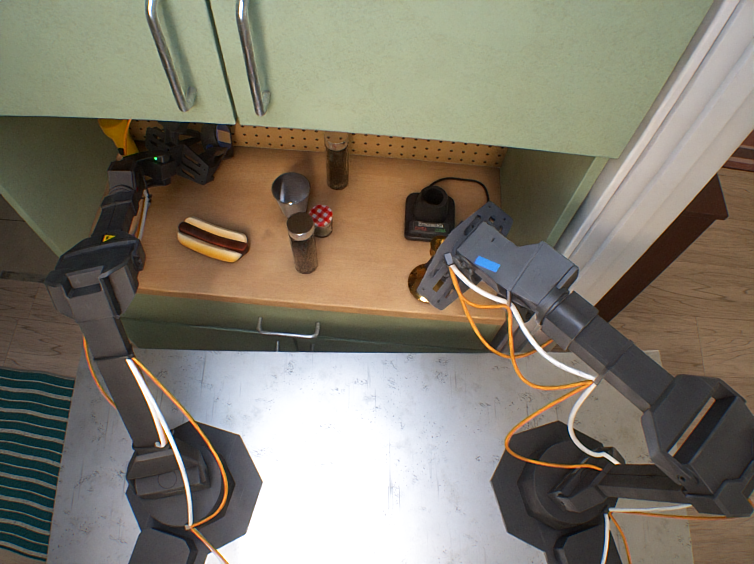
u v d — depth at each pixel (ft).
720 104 1.659
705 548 5.392
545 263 1.798
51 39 1.667
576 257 2.715
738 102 1.638
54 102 1.943
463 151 3.718
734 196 7.547
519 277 1.809
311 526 2.689
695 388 1.567
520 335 3.713
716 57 1.540
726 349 6.462
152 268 3.460
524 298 1.823
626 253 2.637
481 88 1.756
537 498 2.538
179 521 2.430
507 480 2.788
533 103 1.792
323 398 2.989
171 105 1.934
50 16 1.582
